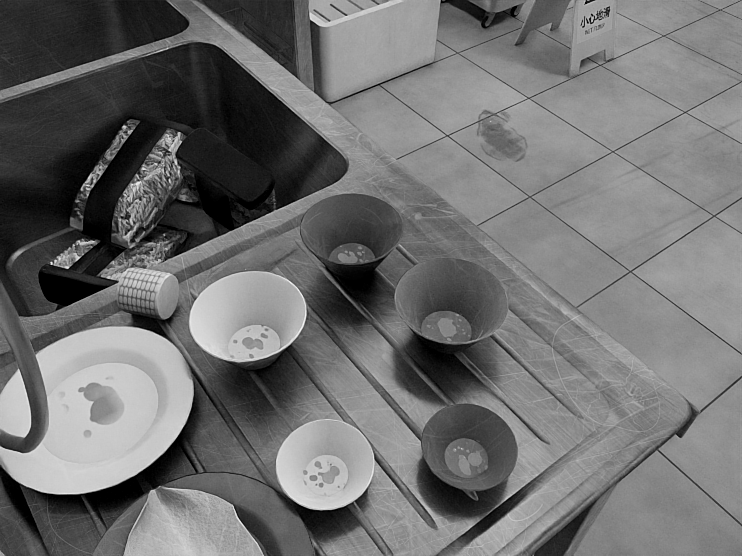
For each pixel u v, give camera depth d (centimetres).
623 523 145.0
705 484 151.2
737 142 236.3
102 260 99.2
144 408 63.8
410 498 58.5
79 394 64.8
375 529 56.8
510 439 59.6
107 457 60.4
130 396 64.7
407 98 252.7
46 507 57.9
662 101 252.9
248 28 247.6
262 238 79.7
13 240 111.1
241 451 61.6
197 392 65.8
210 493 57.2
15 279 108.4
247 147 116.7
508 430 60.0
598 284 191.1
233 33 111.0
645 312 184.4
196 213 119.2
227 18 248.0
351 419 63.7
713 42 282.7
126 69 106.2
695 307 185.7
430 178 221.6
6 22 134.0
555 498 58.2
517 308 72.8
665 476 152.3
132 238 101.2
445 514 57.9
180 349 68.9
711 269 195.4
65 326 70.3
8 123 100.1
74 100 104.1
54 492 56.8
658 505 147.8
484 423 61.4
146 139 105.2
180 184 105.0
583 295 188.3
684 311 184.7
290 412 64.4
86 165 111.5
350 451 59.9
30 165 105.8
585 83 260.7
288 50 232.1
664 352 175.4
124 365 67.1
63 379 65.8
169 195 103.7
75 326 70.6
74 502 58.3
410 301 69.3
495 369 67.9
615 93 256.2
